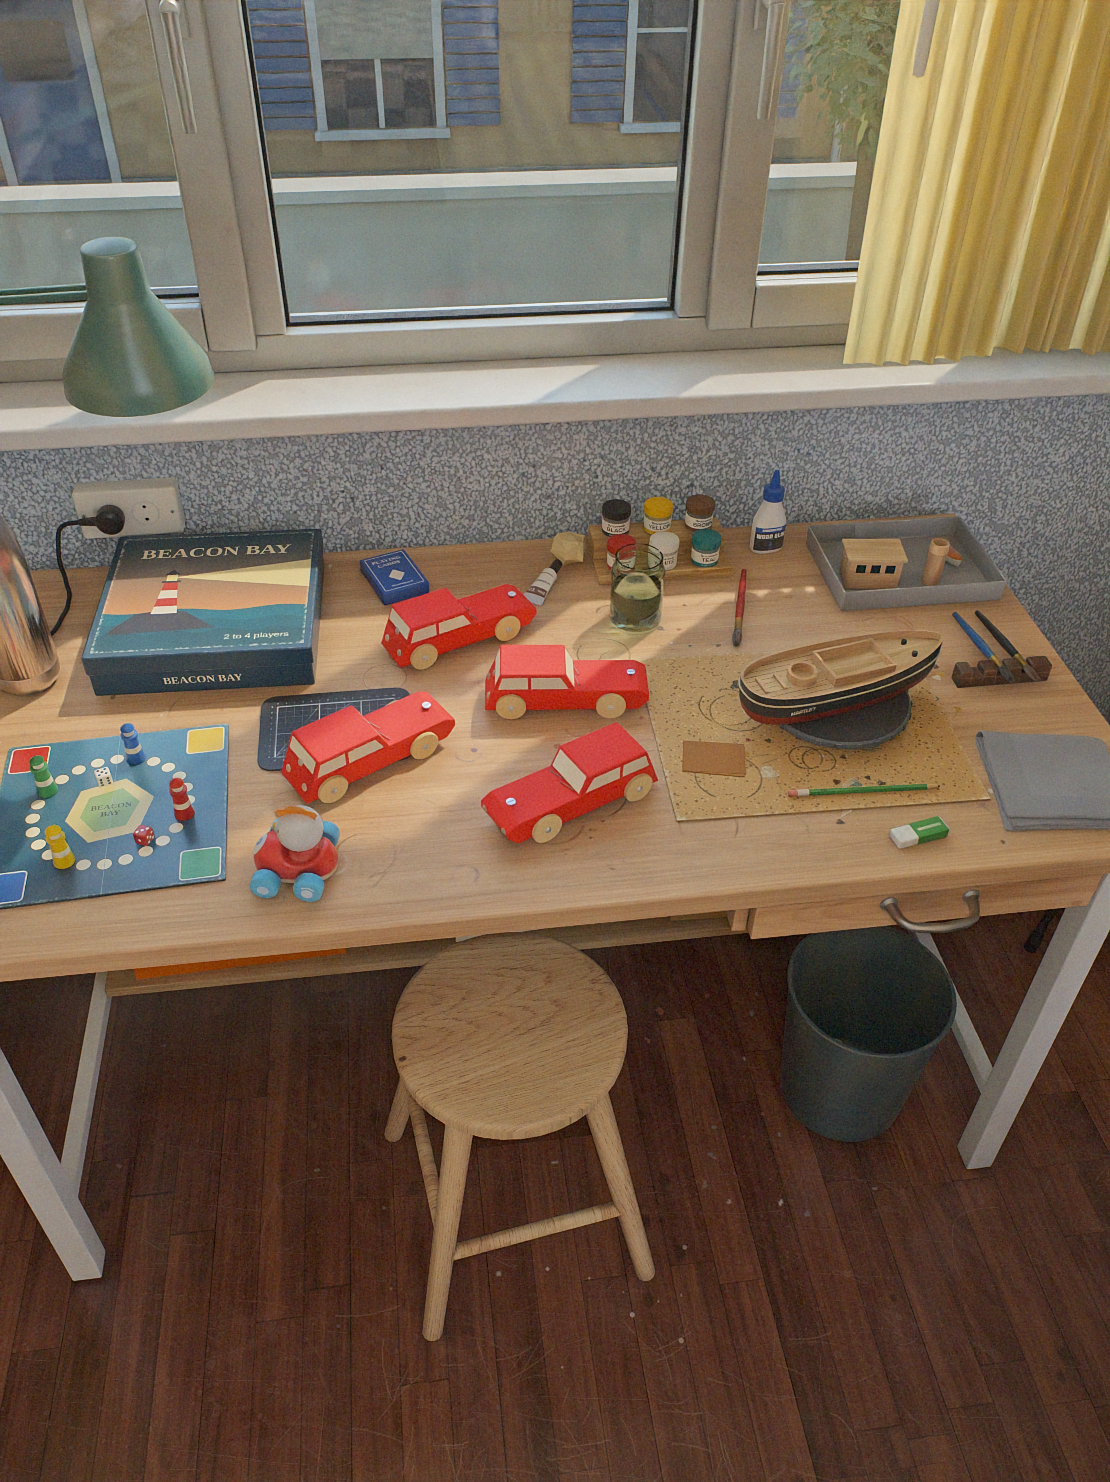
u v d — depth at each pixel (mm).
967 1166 1810
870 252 1488
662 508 1667
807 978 1874
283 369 1627
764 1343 1630
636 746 1315
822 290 1632
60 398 1559
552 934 1920
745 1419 1559
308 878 1212
